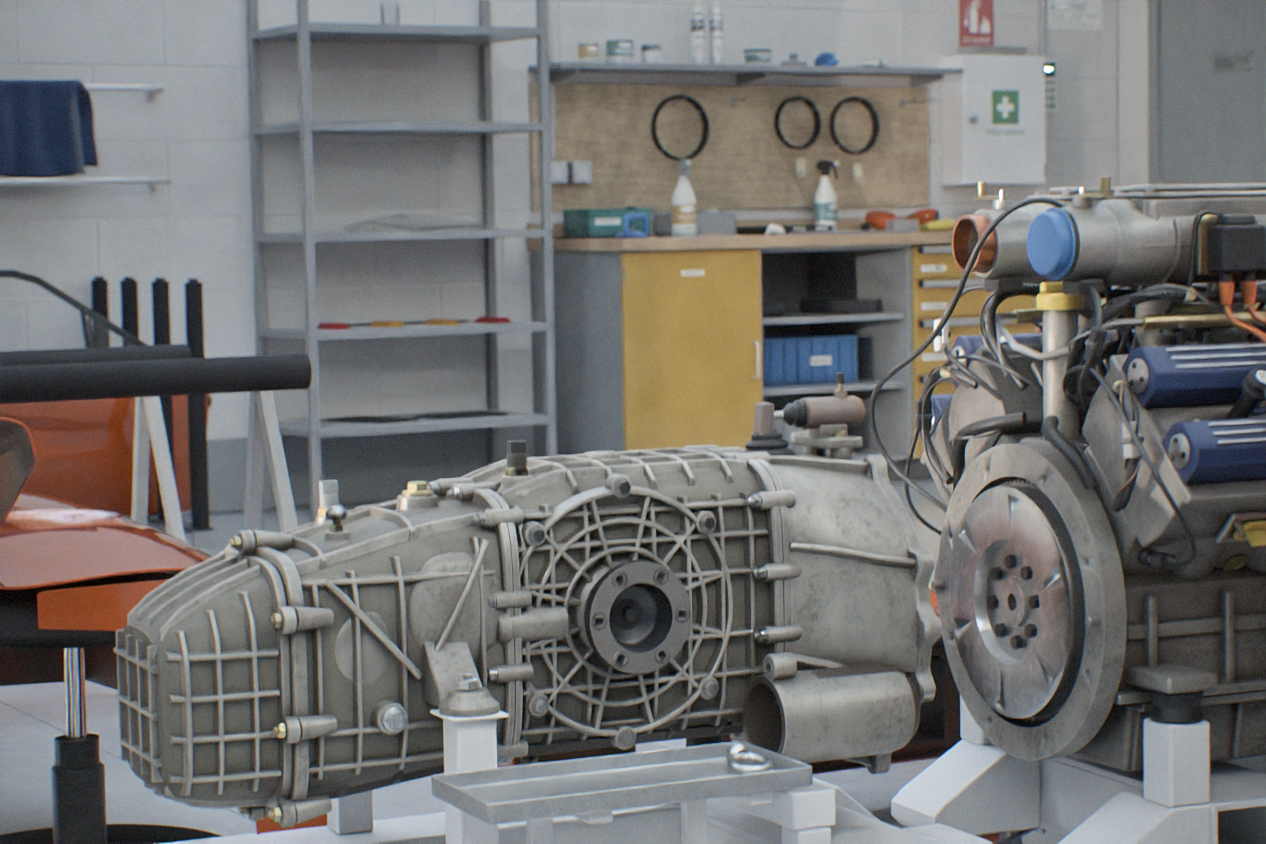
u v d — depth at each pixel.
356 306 9.379
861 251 10.007
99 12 8.855
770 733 2.874
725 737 4.261
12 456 3.041
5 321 8.754
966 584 3.294
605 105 9.817
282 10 9.179
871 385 9.741
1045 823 3.389
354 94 9.331
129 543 3.623
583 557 2.785
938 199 10.616
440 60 9.489
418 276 9.493
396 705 2.689
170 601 2.691
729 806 3.091
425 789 4.607
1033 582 3.179
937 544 7.916
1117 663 3.063
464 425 9.102
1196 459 2.937
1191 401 3.043
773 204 10.208
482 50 9.540
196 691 2.631
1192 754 3.048
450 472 9.599
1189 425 2.956
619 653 2.755
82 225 8.866
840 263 10.128
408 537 2.724
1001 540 3.219
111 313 8.933
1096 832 3.084
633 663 2.763
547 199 9.215
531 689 2.761
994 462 3.248
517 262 9.688
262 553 2.720
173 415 8.447
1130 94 10.975
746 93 10.120
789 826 2.825
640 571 2.760
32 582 3.380
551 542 2.763
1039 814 3.396
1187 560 2.977
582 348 9.411
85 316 8.345
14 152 8.603
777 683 2.809
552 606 2.767
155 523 8.422
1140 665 3.113
